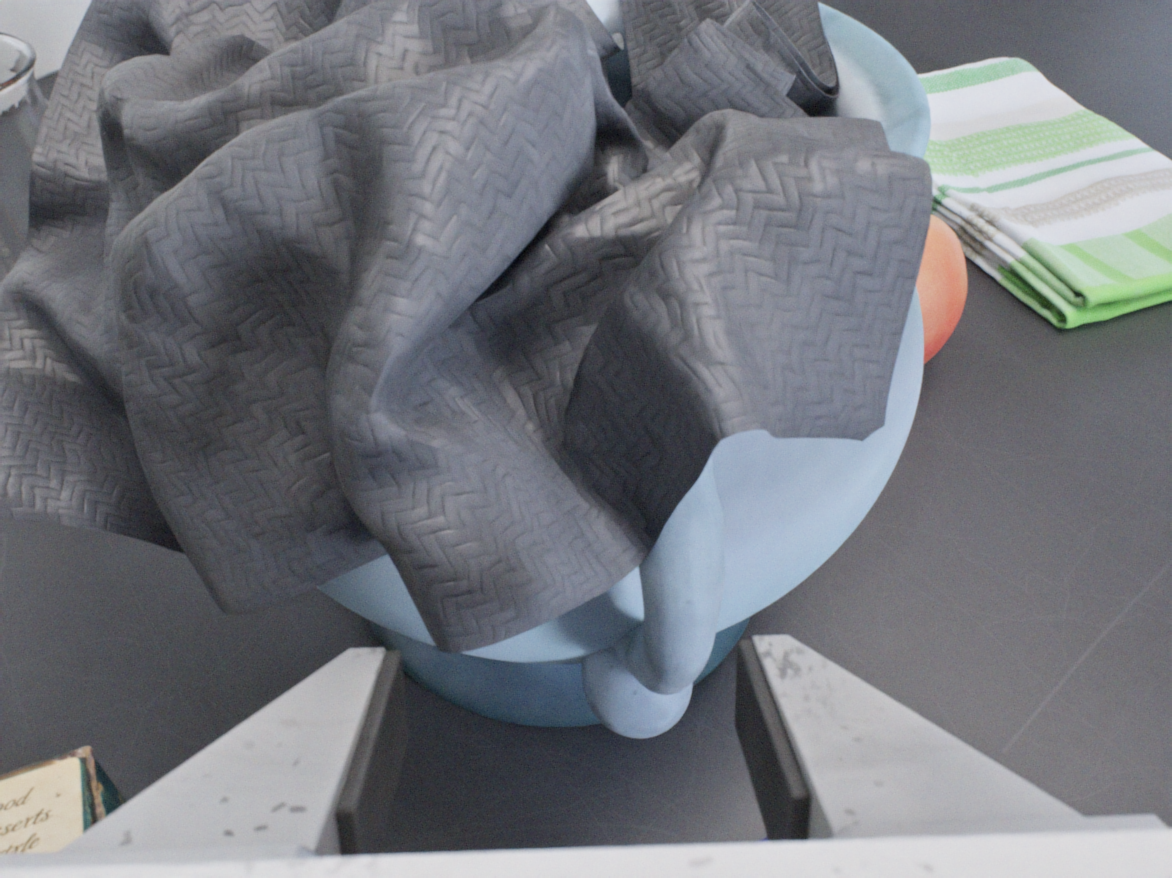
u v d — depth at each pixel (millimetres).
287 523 187
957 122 588
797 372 152
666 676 186
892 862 62
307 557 191
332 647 333
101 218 236
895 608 347
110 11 237
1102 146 561
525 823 290
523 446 169
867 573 358
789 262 149
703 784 299
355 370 139
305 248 157
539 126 148
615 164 185
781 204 146
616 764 303
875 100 234
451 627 147
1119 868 61
